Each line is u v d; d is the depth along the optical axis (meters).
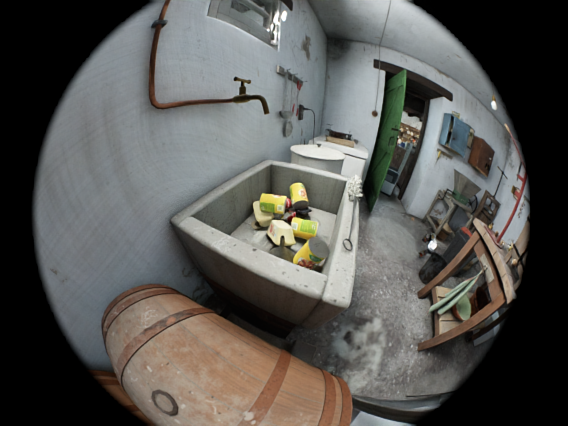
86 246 0.120
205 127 0.374
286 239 0.481
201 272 0.511
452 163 1.055
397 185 2.764
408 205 1.833
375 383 0.359
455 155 0.969
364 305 0.854
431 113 1.063
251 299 0.387
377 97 1.224
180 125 0.295
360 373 0.455
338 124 1.681
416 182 1.657
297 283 0.237
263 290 0.292
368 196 1.973
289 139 0.989
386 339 0.607
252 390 0.106
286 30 0.404
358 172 1.110
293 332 0.737
